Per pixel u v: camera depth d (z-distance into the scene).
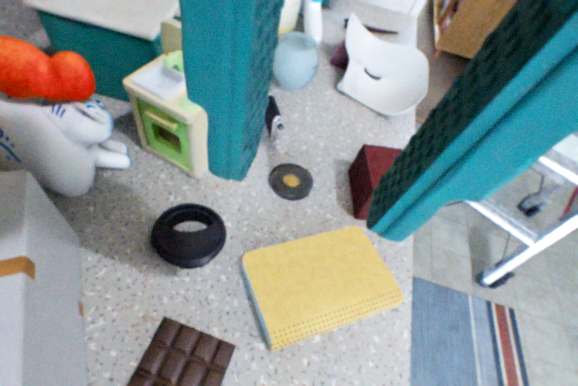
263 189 0.369
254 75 0.062
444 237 1.521
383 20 0.660
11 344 0.160
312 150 0.416
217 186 0.362
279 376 0.263
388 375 0.275
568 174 1.070
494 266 1.340
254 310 0.290
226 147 0.078
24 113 0.269
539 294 1.419
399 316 0.307
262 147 0.406
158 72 0.311
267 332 0.267
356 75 0.494
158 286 0.290
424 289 1.346
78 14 0.327
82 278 0.284
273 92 0.472
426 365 1.173
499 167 0.056
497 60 0.050
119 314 0.272
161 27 0.303
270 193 0.367
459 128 0.055
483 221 1.614
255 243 0.328
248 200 0.357
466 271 1.431
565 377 1.227
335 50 0.565
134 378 0.242
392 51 0.519
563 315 1.377
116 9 0.342
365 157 0.351
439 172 0.062
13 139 0.269
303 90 0.486
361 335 0.291
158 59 0.321
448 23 2.358
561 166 1.082
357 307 0.285
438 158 0.059
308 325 0.270
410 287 0.326
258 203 0.357
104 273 0.289
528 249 1.204
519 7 0.050
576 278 1.497
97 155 0.325
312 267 0.304
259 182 0.373
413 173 0.067
